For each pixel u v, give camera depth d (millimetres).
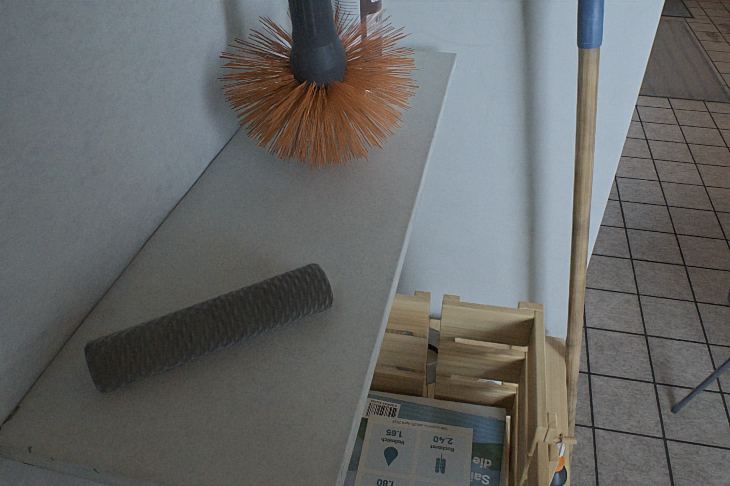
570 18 690
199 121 499
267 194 485
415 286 1044
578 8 604
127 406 323
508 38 723
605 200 841
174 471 292
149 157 431
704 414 1677
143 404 324
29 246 323
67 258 356
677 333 1926
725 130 3006
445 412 810
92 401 326
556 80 743
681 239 2312
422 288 1043
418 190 484
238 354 351
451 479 729
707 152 2834
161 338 327
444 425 791
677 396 1731
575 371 962
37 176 322
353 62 485
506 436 832
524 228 907
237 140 559
